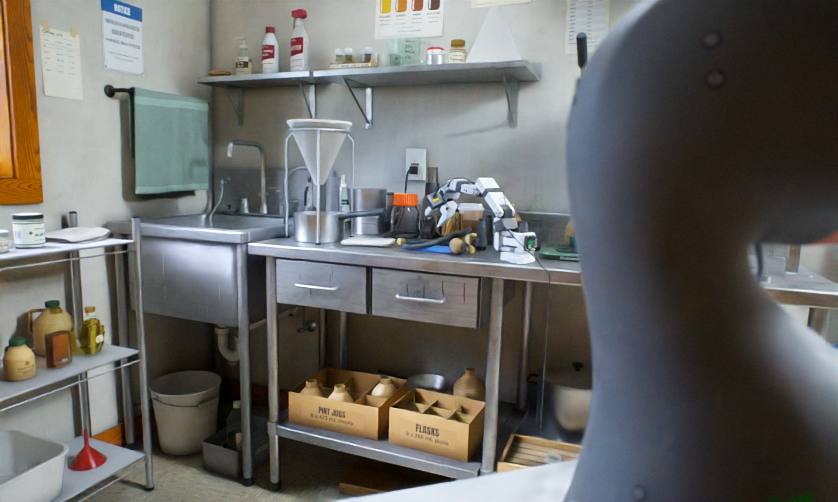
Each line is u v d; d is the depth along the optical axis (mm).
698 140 289
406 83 2093
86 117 1931
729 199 295
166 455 2121
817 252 1699
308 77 2124
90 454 1768
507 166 2030
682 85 289
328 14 2227
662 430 321
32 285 1799
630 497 337
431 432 1684
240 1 2377
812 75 265
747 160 284
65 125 1862
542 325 2053
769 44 271
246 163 2467
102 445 1900
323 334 2341
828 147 272
